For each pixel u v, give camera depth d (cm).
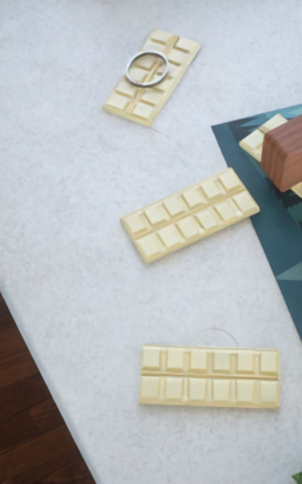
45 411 196.7
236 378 118.3
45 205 131.9
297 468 113.0
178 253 127.9
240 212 130.0
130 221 129.4
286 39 146.6
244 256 127.6
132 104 139.6
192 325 122.6
